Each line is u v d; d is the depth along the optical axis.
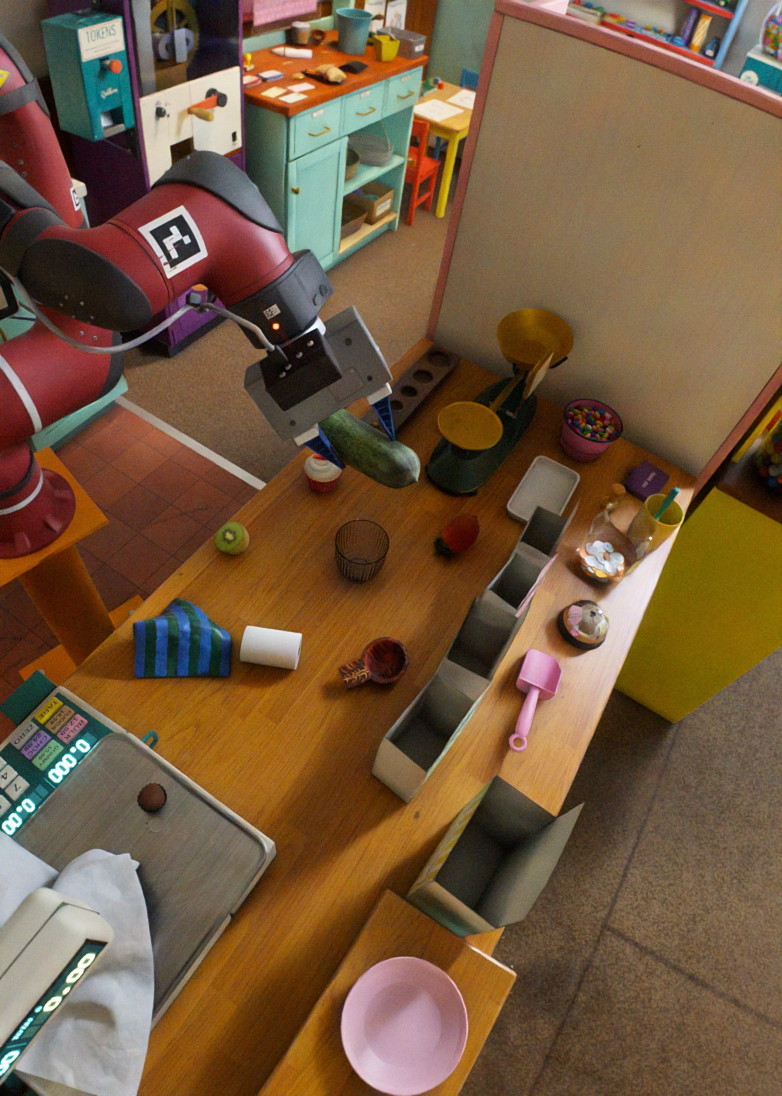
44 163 0.718
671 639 1.701
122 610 1.910
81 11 1.564
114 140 1.928
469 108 3.372
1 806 0.698
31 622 1.856
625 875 1.665
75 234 0.487
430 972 0.599
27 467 1.030
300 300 0.600
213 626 0.912
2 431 0.847
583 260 1.137
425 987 0.598
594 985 1.494
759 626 1.499
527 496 1.185
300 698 0.901
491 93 1.020
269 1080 0.538
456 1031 0.571
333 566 1.038
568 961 1.523
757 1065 1.401
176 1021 0.654
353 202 3.192
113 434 2.326
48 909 0.331
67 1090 0.516
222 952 0.704
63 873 0.572
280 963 0.706
